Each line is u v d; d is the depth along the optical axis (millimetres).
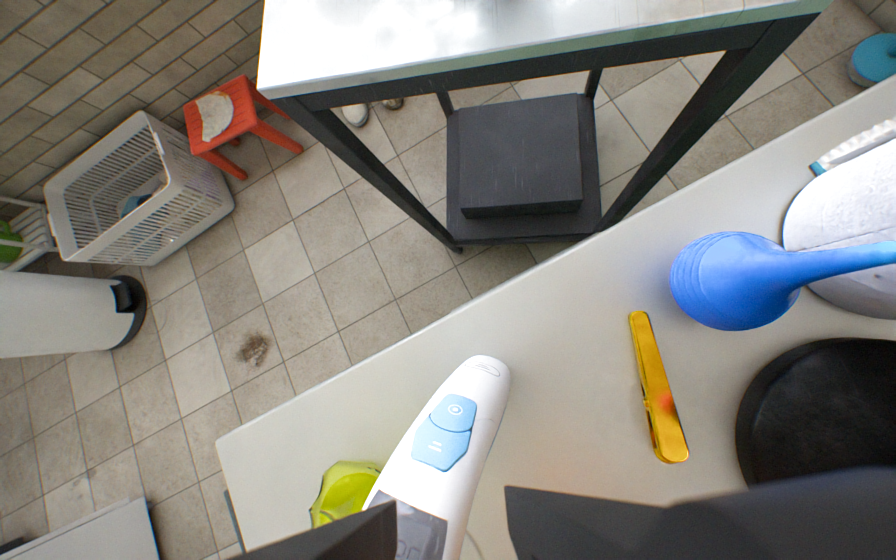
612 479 203
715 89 318
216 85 1240
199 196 1310
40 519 1335
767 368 190
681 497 194
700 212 214
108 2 915
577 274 224
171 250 1371
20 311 1063
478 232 981
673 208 218
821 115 209
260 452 253
